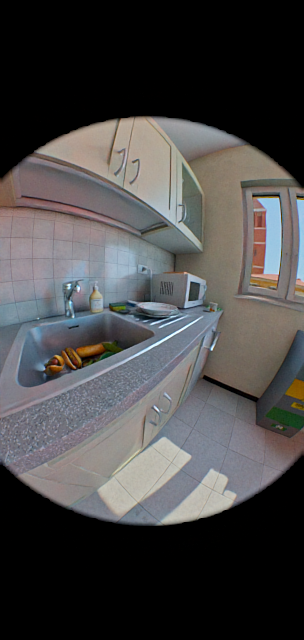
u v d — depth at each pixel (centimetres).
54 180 19.0
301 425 32.4
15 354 18.6
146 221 57.7
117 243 66.3
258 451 39.6
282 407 46.3
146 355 26.2
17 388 11.4
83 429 10.1
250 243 72.3
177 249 100.6
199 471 39.2
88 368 19.8
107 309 67.9
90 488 19.7
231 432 61.1
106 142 15.1
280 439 39.7
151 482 35.3
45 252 39.0
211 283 102.0
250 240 71.4
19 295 35.4
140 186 32.0
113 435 21.7
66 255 46.9
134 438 34.7
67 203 33.6
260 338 78.8
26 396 10.9
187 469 41.7
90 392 15.0
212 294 103.8
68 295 41.5
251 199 55.9
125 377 19.1
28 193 19.5
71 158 12.8
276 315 66.7
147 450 55.5
